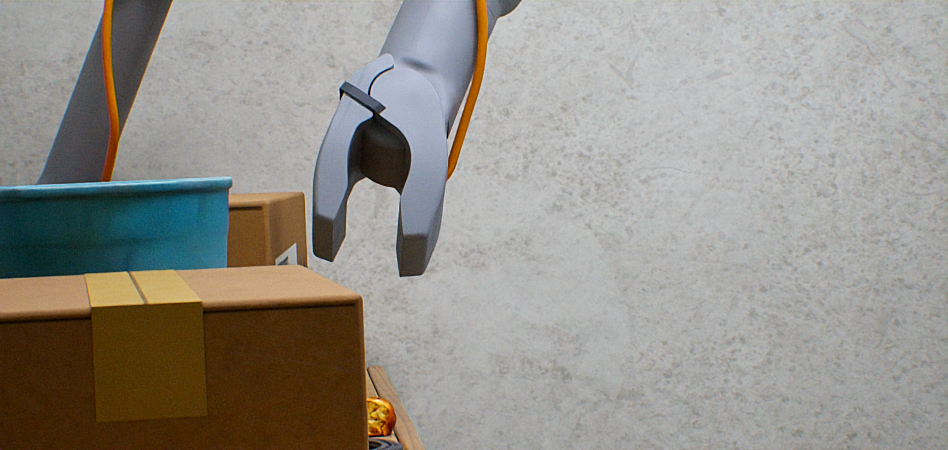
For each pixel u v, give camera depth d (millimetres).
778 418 1943
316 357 1022
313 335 1021
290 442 1021
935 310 1952
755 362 1939
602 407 1929
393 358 1911
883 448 1952
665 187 1927
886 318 1948
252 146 1895
